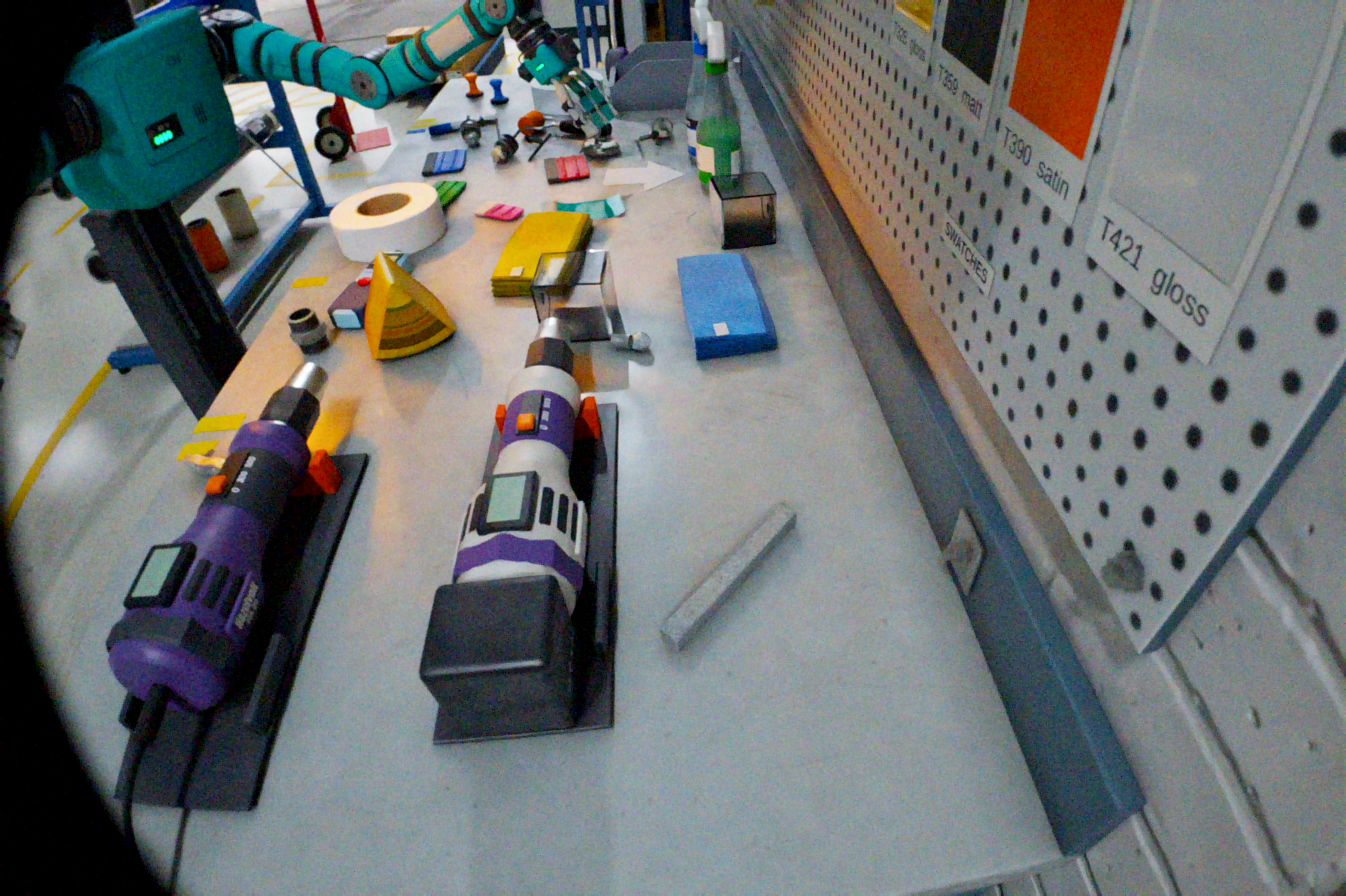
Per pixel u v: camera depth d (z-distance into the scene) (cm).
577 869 37.3
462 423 66.5
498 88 144.0
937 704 45.4
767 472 61.8
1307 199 19.8
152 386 210.7
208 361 128.9
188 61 95.7
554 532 46.0
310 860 36.4
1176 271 26.4
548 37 98.9
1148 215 27.6
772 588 52.4
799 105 104.3
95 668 44.2
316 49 106.6
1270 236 21.5
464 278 87.8
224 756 40.0
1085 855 38.8
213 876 34.6
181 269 119.7
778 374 72.8
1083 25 30.1
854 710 45.1
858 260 73.7
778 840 38.8
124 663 36.5
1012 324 40.9
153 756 39.2
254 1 238.6
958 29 43.4
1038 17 33.8
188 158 99.6
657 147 123.8
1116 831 35.5
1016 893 48.9
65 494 171.9
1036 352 38.4
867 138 66.2
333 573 52.6
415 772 41.1
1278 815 23.7
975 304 45.8
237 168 363.6
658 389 70.7
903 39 53.5
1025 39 35.4
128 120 87.6
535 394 56.8
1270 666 24.5
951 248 48.7
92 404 203.2
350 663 46.7
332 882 35.6
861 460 63.0
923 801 40.5
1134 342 29.7
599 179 112.4
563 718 41.5
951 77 45.5
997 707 45.1
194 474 60.5
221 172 236.8
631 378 72.1
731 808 40.2
